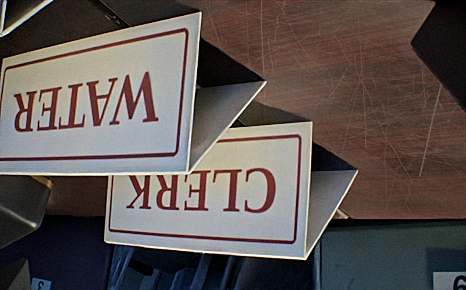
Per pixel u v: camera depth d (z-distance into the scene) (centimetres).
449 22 23.2
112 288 278.0
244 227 41.2
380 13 28.7
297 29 31.8
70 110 38.6
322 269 84.7
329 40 31.7
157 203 46.9
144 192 48.0
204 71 38.1
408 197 44.3
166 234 45.8
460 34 22.1
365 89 34.5
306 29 31.5
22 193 45.3
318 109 37.8
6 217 44.7
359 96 35.2
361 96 35.2
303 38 32.3
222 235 42.3
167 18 34.5
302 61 34.1
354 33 30.6
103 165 35.8
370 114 36.5
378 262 78.2
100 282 129.4
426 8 27.4
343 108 36.9
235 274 106.5
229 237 41.9
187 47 33.0
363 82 33.9
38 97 41.1
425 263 73.2
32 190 46.0
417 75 31.9
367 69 32.8
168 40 34.0
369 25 29.7
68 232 139.5
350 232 81.9
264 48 34.1
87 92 37.7
